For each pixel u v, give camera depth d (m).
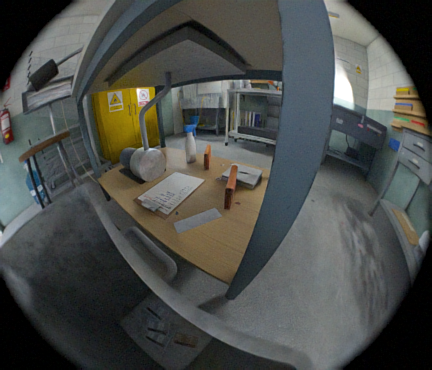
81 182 0.449
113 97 1.168
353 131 0.993
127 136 1.565
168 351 0.194
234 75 0.615
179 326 0.289
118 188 0.659
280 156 0.095
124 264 0.283
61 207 0.140
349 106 1.274
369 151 1.108
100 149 1.598
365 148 1.229
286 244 0.588
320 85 0.053
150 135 1.897
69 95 0.494
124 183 0.705
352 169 1.456
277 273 0.463
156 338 0.232
